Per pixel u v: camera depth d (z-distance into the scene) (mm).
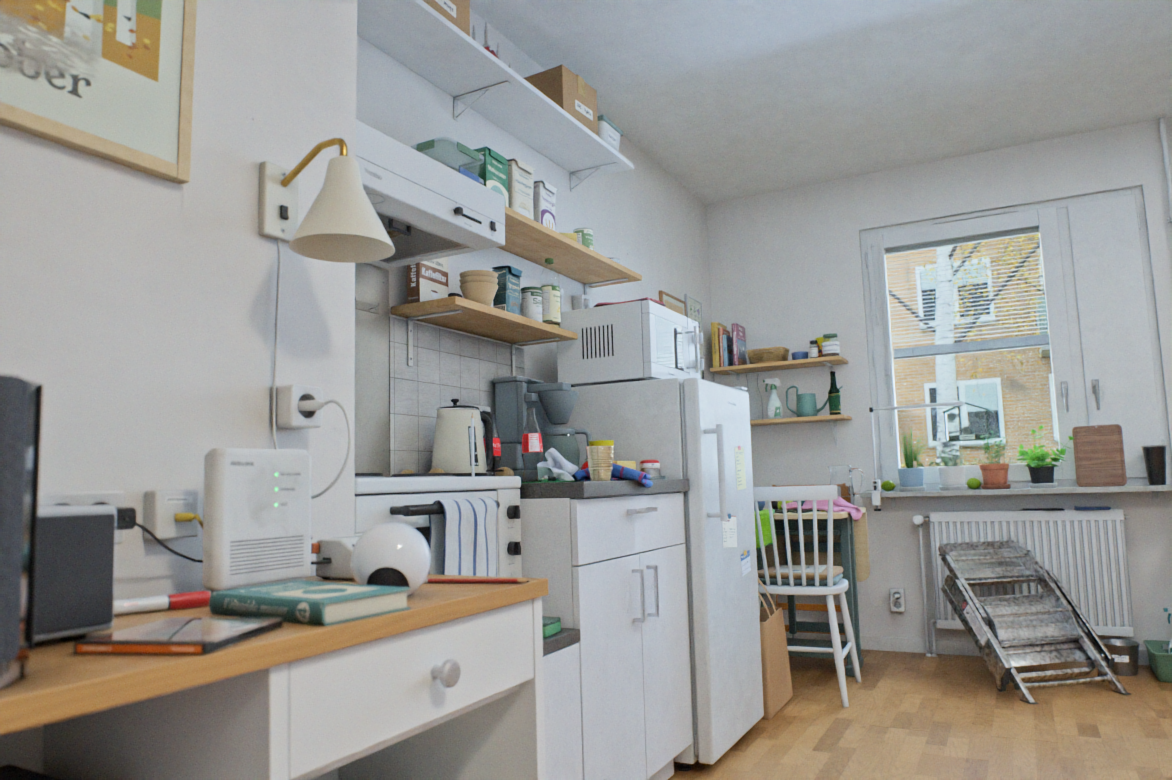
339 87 1450
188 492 1093
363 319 2141
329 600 828
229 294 1211
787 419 4201
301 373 1324
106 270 1044
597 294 3391
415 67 2391
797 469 4364
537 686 1148
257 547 1087
